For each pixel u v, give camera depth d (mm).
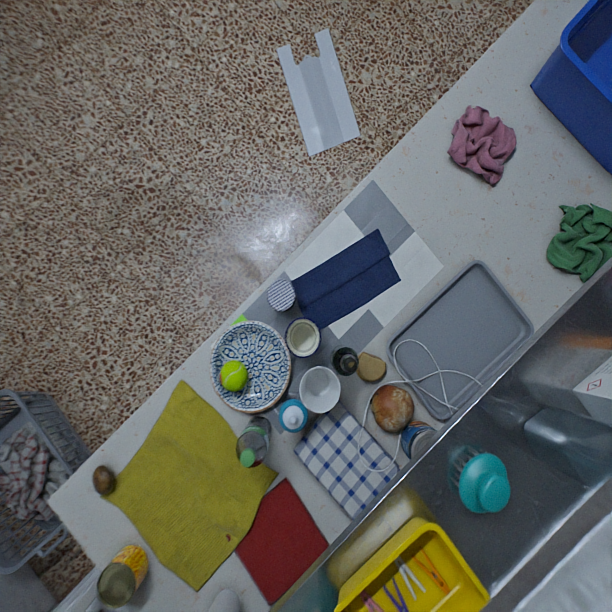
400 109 2082
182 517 1126
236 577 1124
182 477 1129
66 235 2067
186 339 2051
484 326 1138
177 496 1127
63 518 1129
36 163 2077
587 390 744
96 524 1128
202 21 2096
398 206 1151
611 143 1076
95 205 2071
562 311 791
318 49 2091
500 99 1159
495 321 1138
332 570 770
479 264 1123
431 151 1155
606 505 412
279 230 2066
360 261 1143
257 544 1118
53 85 2088
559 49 1016
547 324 797
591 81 988
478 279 1141
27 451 1863
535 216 1150
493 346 1136
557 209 1150
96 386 2046
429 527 698
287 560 1118
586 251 1130
